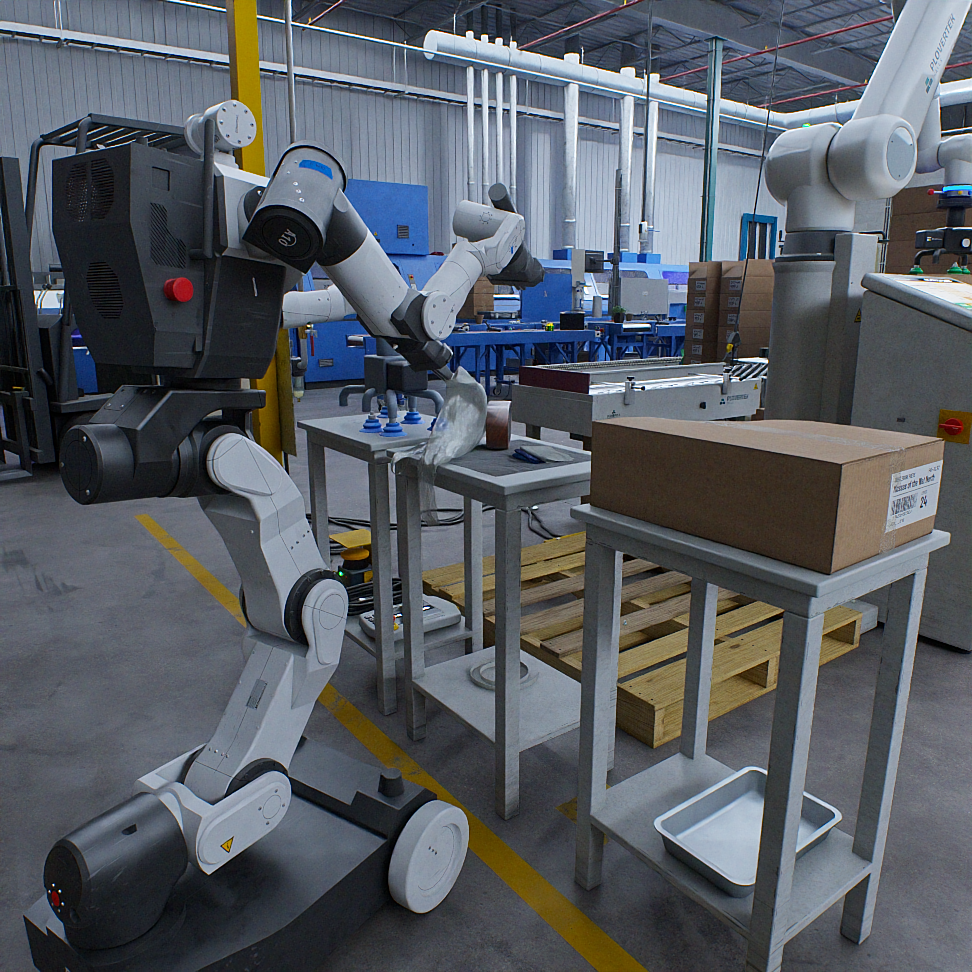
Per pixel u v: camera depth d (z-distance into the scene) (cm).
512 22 1160.5
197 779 133.5
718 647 229.6
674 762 162.9
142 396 112.1
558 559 308.2
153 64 1022.2
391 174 1257.3
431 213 1314.2
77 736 204.4
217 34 1061.7
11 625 274.8
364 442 197.8
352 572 285.6
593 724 142.1
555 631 267.4
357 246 109.9
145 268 100.9
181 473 114.4
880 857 133.8
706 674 160.2
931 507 116.8
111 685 232.2
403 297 118.9
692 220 1694.0
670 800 150.4
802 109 1770.5
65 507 434.0
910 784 183.1
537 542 370.6
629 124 1319.8
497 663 165.4
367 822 144.0
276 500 128.0
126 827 116.5
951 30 276.3
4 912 143.7
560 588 277.3
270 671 139.9
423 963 134.0
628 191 1346.7
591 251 1008.5
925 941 136.9
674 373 428.4
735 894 123.9
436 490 471.5
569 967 133.1
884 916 143.0
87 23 967.6
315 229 100.5
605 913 145.2
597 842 149.4
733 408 424.9
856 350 296.0
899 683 124.2
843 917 138.3
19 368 488.0
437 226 1325.8
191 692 228.5
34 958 123.4
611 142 1517.9
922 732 205.4
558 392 379.6
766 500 107.5
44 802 176.7
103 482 104.5
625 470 128.4
